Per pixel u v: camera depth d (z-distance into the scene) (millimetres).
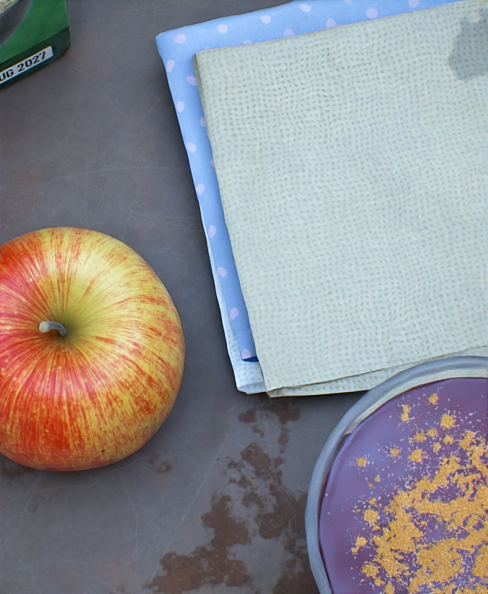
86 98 615
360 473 473
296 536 563
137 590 557
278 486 568
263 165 591
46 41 602
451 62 603
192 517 565
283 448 572
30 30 589
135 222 599
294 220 585
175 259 595
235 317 575
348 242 583
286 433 574
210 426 575
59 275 522
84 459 533
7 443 529
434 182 590
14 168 606
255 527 564
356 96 599
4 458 572
